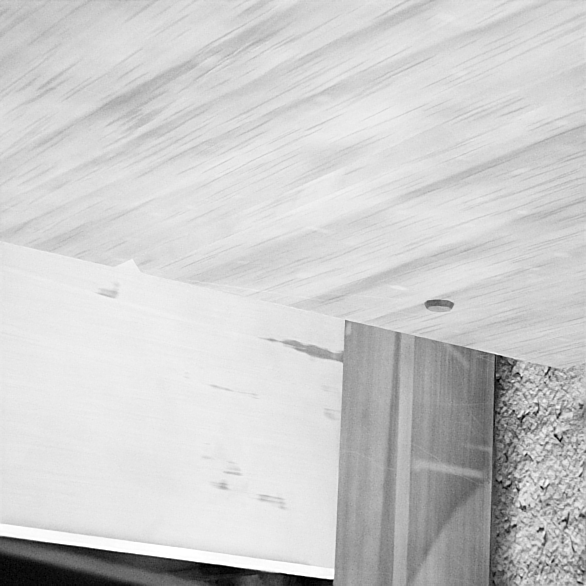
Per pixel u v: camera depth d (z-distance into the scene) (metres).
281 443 0.584
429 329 0.514
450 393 0.571
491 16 0.297
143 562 0.706
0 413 0.530
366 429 0.577
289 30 0.308
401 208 0.403
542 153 0.361
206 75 0.332
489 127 0.349
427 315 0.498
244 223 0.426
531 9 0.293
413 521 0.556
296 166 0.379
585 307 0.478
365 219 0.413
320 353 0.598
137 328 0.560
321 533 0.589
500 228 0.413
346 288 0.475
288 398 0.588
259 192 0.399
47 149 0.379
